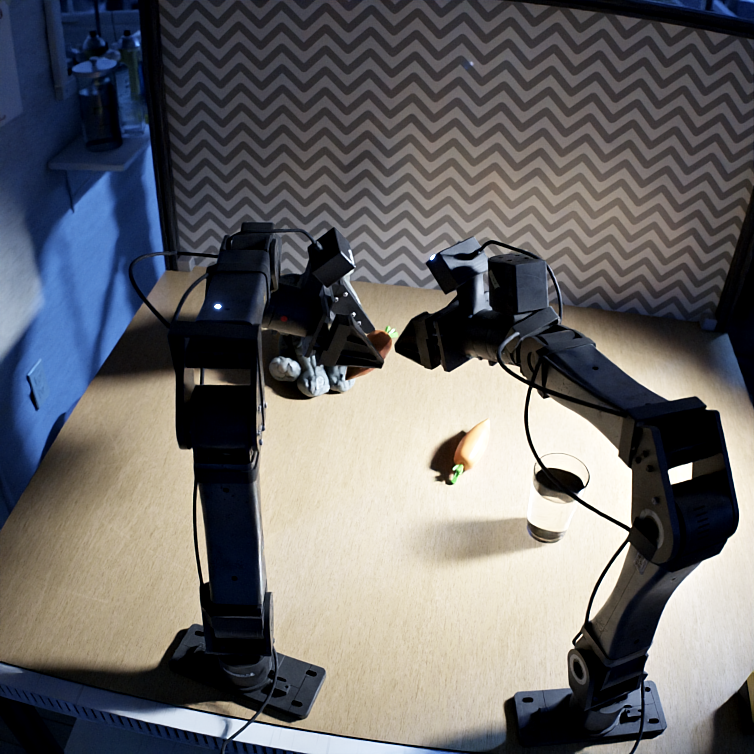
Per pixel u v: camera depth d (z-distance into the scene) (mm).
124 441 1269
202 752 1355
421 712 914
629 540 687
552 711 904
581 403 683
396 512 1172
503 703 924
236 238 922
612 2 1207
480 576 1082
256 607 862
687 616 1025
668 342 1539
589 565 1098
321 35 1352
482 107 1395
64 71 1753
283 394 1376
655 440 640
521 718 897
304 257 1655
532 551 1118
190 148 1530
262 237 925
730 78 1274
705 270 1525
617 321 1590
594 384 754
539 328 879
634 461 668
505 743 880
